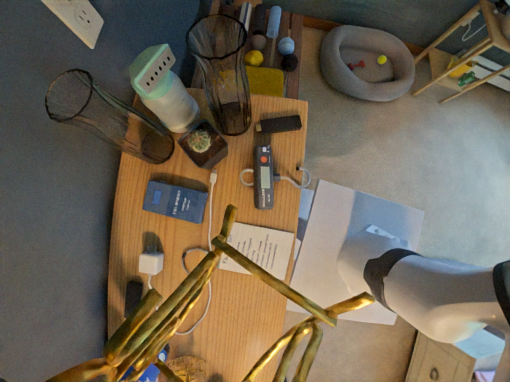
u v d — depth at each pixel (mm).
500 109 1261
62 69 204
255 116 362
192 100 328
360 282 316
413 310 191
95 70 259
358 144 1162
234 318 335
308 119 1157
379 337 1087
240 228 342
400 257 255
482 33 900
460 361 705
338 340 1075
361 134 1168
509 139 1246
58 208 231
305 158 1139
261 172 319
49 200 216
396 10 945
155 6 365
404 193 1157
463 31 936
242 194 351
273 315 339
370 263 294
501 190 1206
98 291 318
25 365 165
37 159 193
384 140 1174
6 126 152
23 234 181
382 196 1148
